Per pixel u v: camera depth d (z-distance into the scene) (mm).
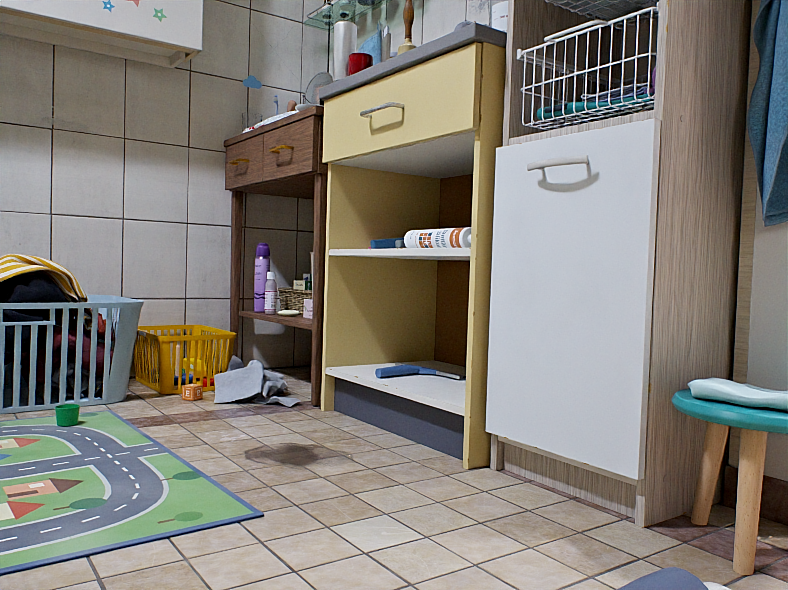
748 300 1088
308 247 2479
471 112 1241
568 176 1106
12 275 1636
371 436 1497
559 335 1120
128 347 1761
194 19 2008
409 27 1520
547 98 1302
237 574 812
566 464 1154
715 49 1056
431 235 1491
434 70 1334
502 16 1366
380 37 2162
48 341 1628
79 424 1500
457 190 1862
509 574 836
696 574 854
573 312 1096
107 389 1733
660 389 1014
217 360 1962
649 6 1272
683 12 1001
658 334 1004
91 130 2032
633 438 1001
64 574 797
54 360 1705
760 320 1074
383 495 1112
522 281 1191
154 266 2160
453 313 1873
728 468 1109
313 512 1024
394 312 1854
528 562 872
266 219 2377
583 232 1080
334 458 1316
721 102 1073
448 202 1894
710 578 844
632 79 1369
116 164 2078
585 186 1077
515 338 1204
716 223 1082
